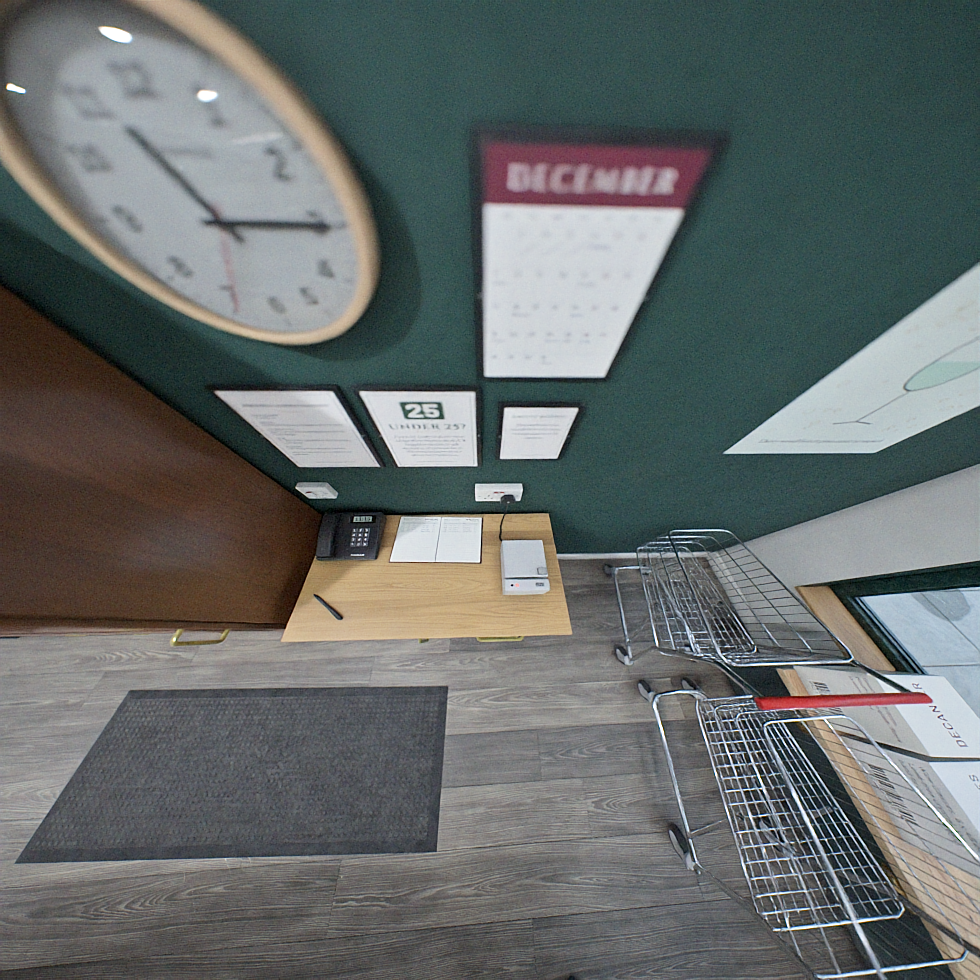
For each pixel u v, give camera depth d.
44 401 0.395
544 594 0.904
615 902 1.017
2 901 0.993
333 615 0.844
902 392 0.585
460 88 0.246
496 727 1.322
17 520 0.370
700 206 0.319
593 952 0.952
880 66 0.241
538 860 1.075
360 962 0.932
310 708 1.346
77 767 1.210
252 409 0.575
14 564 0.368
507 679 1.444
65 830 1.093
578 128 0.261
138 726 1.292
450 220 0.325
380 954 0.942
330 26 0.220
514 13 0.217
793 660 0.892
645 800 1.181
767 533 1.492
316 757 1.238
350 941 0.957
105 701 1.354
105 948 0.939
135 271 0.335
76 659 1.462
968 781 0.779
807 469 0.876
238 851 1.071
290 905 1.000
